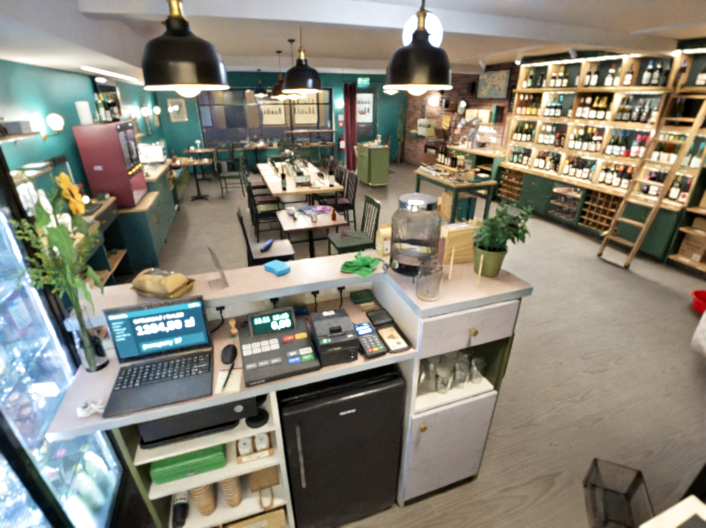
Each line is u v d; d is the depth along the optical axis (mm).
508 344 1455
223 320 1449
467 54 5683
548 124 5943
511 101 6765
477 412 1557
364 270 1488
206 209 6484
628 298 3556
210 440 1168
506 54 5588
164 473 1179
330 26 2793
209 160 7047
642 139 4521
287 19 2557
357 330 1323
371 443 1434
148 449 1122
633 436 2068
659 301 3498
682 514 837
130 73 4259
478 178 4938
